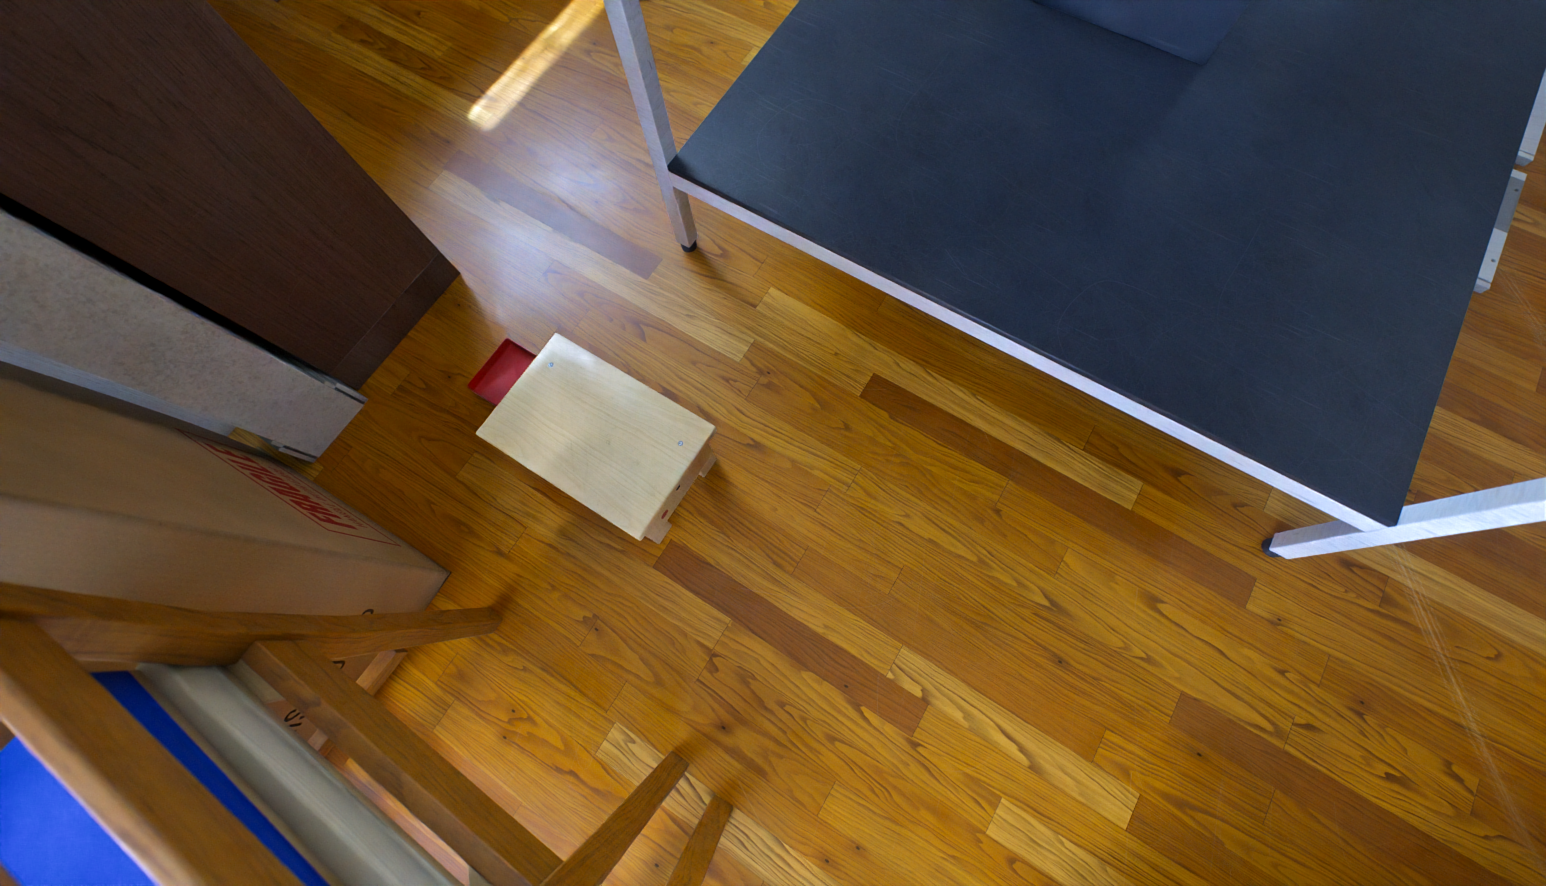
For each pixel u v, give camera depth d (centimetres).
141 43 62.7
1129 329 81.7
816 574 95.8
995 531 96.8
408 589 89.2
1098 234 86.3
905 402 104.0
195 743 45.1
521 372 108.0
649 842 85.4
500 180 121.1
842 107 94.7
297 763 47.1
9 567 44.6
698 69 128.2
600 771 88.3
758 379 106.2
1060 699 89.1
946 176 90.2
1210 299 82.6
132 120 65.1
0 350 75.6
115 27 60.6
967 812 85.2
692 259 114.1
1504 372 102.0
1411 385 77.9
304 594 71.5
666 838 85.5
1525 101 90.7
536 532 99.3
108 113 63.2
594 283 113.2
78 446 58.5
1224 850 82.8
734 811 86.2
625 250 115.2
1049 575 94.5
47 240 62.0
